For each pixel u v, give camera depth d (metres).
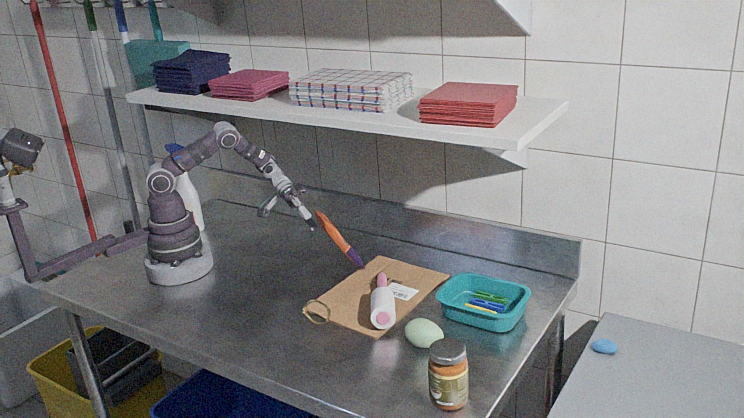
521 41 1.390
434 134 1.253
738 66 1.185
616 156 1.373
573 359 1.629
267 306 1.503
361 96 1.391
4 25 2.452
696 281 1.382
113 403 2.115
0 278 2.969
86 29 2.187
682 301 1.416
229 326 1.438
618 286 1.486
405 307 1.451
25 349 2.611
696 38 1.205
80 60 2.272
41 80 2.456
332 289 1.544
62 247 2.873
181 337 1.412
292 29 1.712
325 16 1.639
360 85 1.389
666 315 1.448
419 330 1.287
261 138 1.930
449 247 1.684
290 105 1.497
